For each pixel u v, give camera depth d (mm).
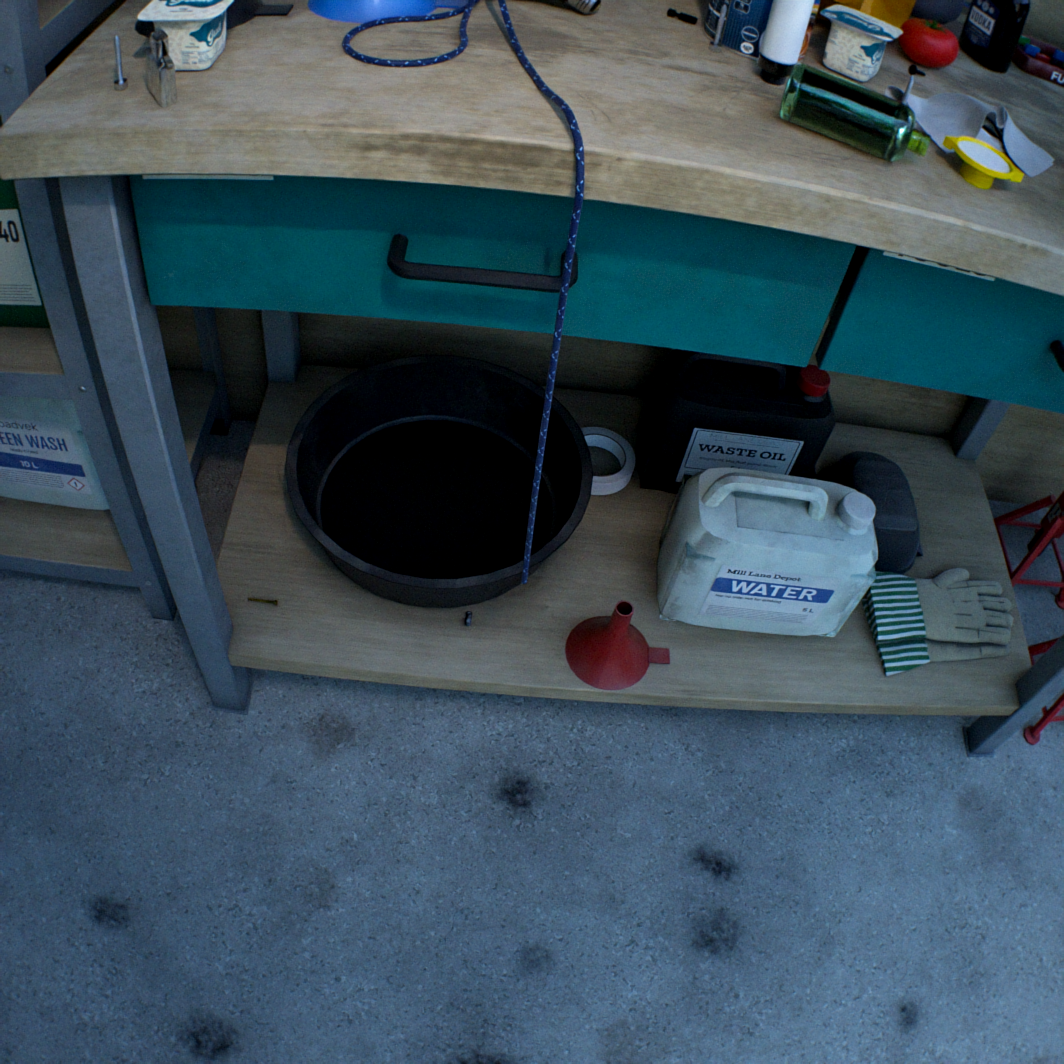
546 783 1229
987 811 1247
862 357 716
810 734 1309
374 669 1128
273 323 1304
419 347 1414
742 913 1135
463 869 1142
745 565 1099
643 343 720
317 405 1240
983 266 570
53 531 1235
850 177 553
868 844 1207
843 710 1179
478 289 684
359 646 1144
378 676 1136
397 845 1152
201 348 1415
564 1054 1001
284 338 1328
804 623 1191
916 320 680
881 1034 1030
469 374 1324
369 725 1252
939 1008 1052
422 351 1420
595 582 1240
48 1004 936
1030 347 688
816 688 1174
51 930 1001
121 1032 936
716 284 669
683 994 1061
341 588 1192
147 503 870
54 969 968
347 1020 999
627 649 1134
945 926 1131
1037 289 639
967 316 671
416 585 1087
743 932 1119
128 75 557
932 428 1497
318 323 1378
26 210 735
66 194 581
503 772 1232
